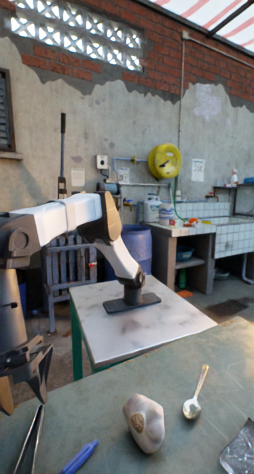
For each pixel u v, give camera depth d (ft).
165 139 8.307
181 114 8.470
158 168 7.681
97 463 0.986
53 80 6.220
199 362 1.575
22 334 0.990
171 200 8.768
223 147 9.820
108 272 6.831
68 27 6.275
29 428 1.128
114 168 7.382
